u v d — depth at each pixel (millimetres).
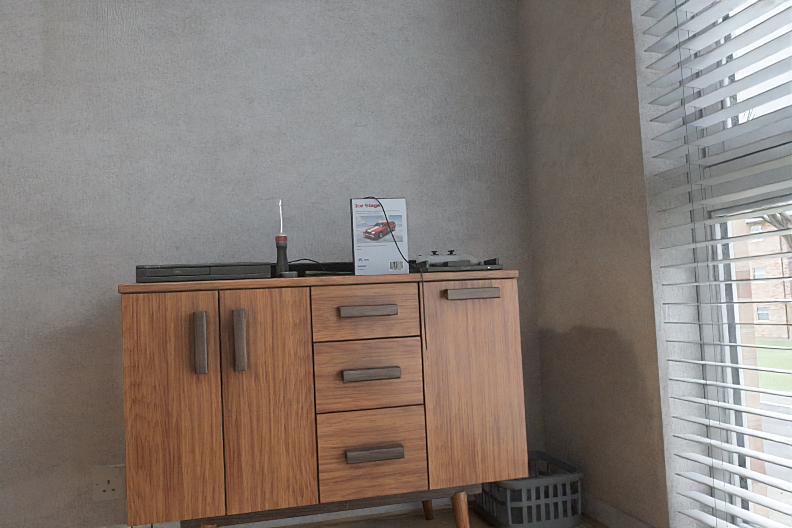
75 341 1707
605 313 1670
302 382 1392
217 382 1347
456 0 2063
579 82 1757
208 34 1856
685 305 1495
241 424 1353
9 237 1685
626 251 1572
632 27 1517
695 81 1339
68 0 1765
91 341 1717
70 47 1758
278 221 1867
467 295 1471
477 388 1492
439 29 2040
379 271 1527
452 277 1492
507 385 1511
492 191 2044
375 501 1470
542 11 1949
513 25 2108
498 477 1488
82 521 1678
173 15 1835
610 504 1672
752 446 1514
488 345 1506
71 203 1730
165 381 1322
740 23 1252
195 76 1838
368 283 1444
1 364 1658
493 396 1500
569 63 1805
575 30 1767
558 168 1887
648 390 1503
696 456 1403
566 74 1823
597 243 1697
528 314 2044
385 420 1431
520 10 2095
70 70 1754
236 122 1857
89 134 1754
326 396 1402
